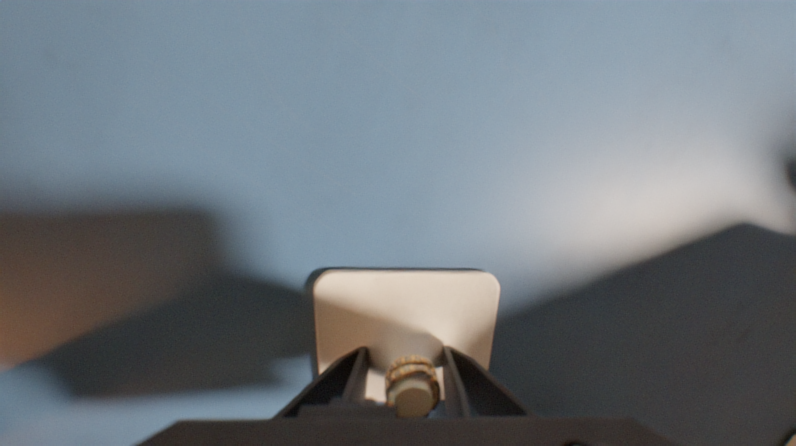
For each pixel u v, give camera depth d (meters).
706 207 0.129
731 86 0.114
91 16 0.095
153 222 0.116
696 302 0.143
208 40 0.099
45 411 0.139
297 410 0.097
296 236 0.121
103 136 0.106
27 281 0.120
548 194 0.122
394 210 0.120
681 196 0.126
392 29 0.101
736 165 0.124
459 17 0.101
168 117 0.105
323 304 0.127
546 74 0.109
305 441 0.055
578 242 0.130
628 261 0.134
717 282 0.141
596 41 0.106
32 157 0.106
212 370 0.138
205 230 0.118
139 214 0.115
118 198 0.112
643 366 0.154
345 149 0.112
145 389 0.139
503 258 0.130
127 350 0.132
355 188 0.117
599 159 0.119
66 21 0.095
